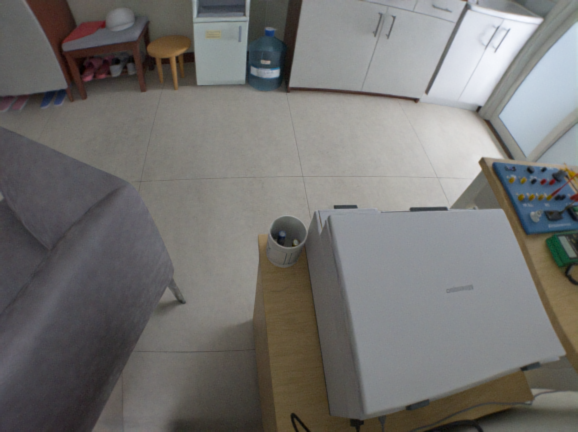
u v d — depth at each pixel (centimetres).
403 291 41.4
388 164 167.6
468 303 41.1
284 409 47.3
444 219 49.0
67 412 49.6
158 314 112.3
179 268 123.5
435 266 44.0
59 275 44.2
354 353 36.7
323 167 160.6
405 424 46.6
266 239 64.5
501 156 189.7
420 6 139.5
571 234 55.5
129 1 155.4
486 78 181.5
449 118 202.8
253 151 161.4
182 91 184.3
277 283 59.7
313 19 147.5
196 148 158.8
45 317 40.7
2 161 59.0
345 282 41.4
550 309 49.0
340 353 42.4
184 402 96.1
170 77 192.3
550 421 43.0
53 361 43.0
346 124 181.5
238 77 183.6
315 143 169.5
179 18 173.7
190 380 100.8
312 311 57.4
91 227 49.8
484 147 191.5
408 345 37.3
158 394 96.1
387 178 161.8
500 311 40.7
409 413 47.8
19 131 156.2
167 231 131.7
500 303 41.5
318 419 46.7
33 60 138.0
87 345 52.5
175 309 114.3
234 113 176.4
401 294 41.1
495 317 40.1
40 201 56.8
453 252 45.7
